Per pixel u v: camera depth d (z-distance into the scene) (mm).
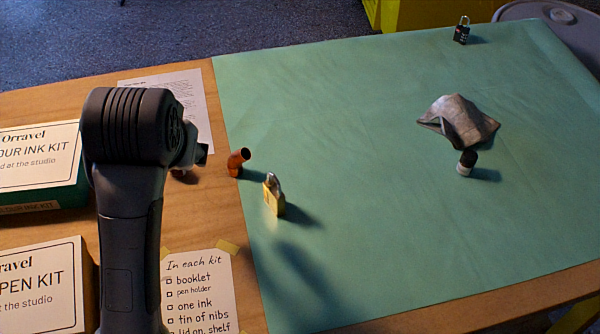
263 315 644
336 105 909
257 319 641
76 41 2519
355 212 752
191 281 677
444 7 1892
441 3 1877
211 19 2623
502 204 757
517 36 1058
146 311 413
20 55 2454
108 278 406
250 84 951
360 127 872
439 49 1025
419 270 684
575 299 649
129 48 2463
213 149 841
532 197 765
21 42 2534
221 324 635
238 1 2741
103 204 400
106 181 400
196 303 655
